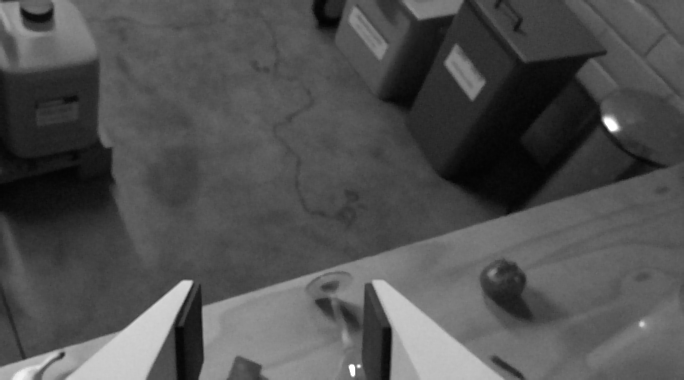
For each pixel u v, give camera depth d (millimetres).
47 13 1561
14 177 1801
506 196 2278
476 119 2029
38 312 1704
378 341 143
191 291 163
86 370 115
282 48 2464
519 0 1940
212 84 2286
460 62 2026
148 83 2227
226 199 2026
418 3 2120
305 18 2589
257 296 801
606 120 1791
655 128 1768
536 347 844
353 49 2442
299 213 2054
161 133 2118
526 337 849
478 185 2280
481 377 109
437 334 128
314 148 2218
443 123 2171
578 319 882
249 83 2326
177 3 2483
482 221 2192
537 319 868
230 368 744
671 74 1903
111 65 2238
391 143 2306
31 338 1663
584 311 891
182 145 2109
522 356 832
